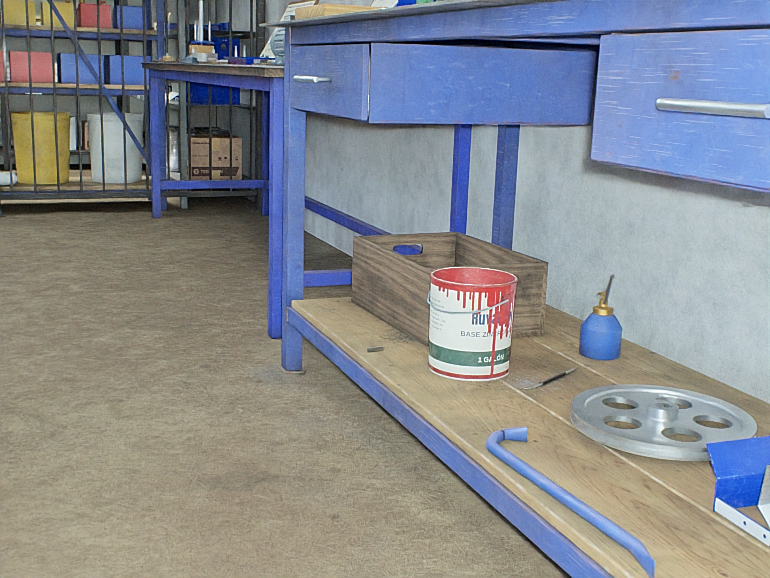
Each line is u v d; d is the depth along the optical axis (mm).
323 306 2371
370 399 2306
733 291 1937
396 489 1815
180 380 2398
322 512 1711
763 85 885
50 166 4969
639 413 1614
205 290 3361
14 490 1757
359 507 1735
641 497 1349
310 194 4556
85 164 7298
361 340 2084
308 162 4559
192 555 1546
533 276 2129
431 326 1871
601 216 2351
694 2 970
